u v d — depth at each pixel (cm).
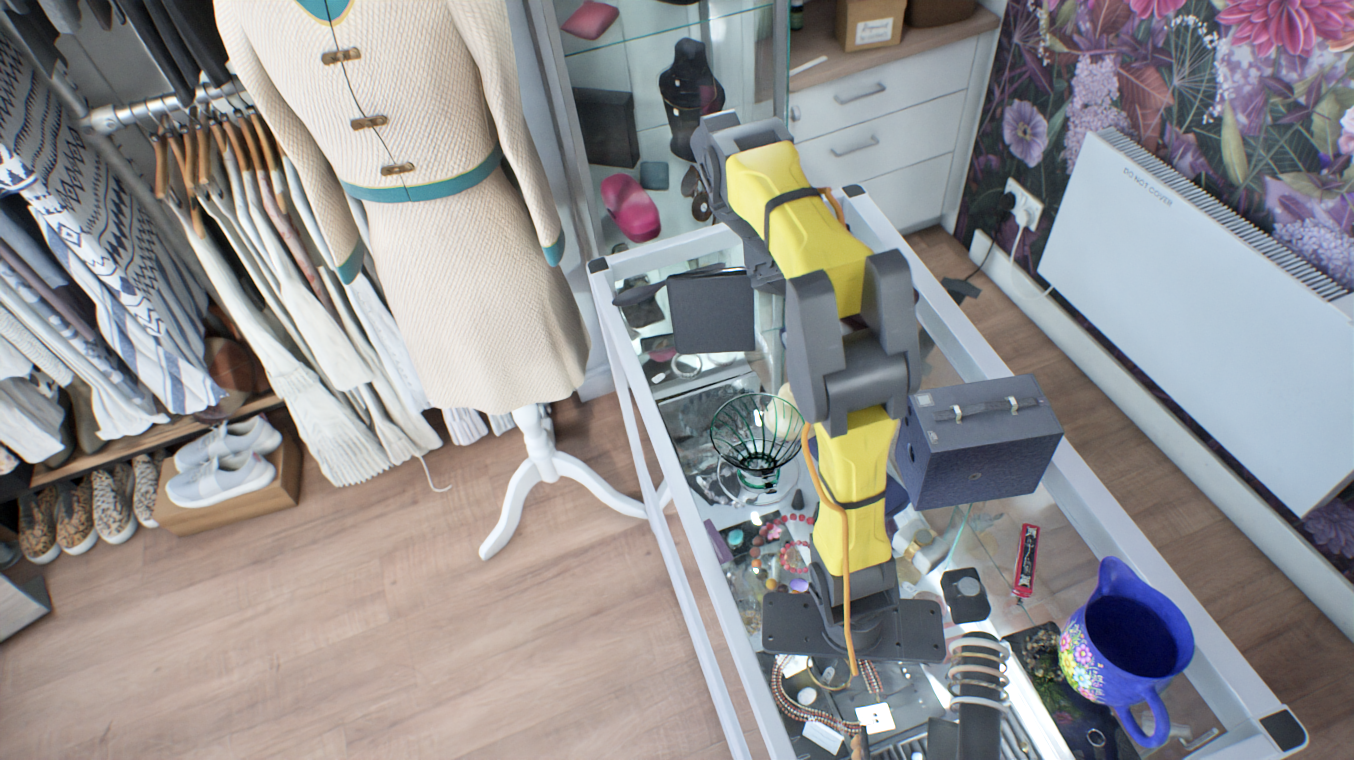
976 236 242.2
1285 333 147.3
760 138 71.1
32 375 158.9
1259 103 145.9
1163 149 169.1
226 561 208.4
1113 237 179.4
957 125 224.4
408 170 115.6
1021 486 93.8
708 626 145.1
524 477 191.7
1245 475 178.7
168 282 178.9
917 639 85.2
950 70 209.0
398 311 143.6
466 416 207.1
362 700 180.8
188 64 128.5
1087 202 183.3
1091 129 186.1
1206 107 156.2
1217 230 153.3
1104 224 180.6
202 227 152.0
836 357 58.4
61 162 145.7
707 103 146.1
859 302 61.7
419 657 185.8
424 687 181.2
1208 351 165.4
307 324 164.6
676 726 169.8
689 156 156.8
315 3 98.0
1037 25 190.7
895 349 59.2
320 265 170.5
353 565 203.4
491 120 121.3
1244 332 155.6
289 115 115.8
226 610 199.2
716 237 133.4
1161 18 158.8
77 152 153.8
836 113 205.6
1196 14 151.4
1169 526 186.3
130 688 188.7
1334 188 138.5
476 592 194.9
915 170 231.4
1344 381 139.7
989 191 230.8
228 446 210.5
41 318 147.3
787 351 62.9
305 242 165.1
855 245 59.4
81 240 138.9
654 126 173.0
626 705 173.7
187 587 204.6
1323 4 130.0
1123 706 75.7
